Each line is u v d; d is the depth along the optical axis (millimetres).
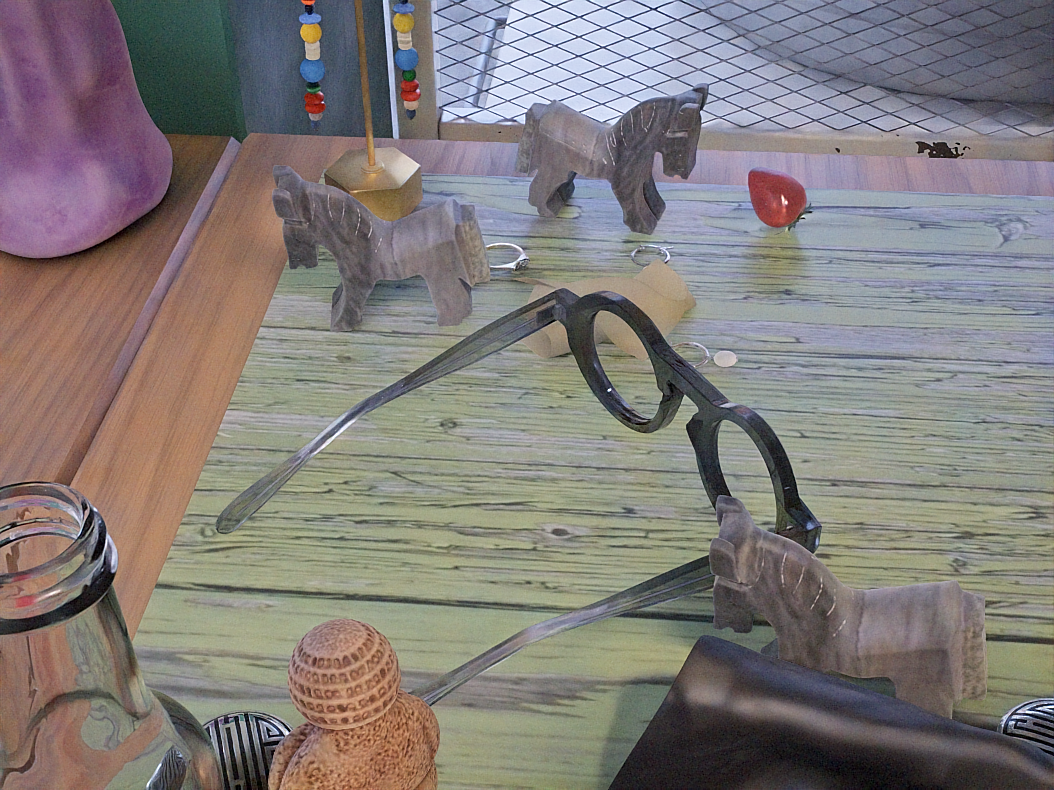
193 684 442
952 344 569
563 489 507
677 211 646
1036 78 1201
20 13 571
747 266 612
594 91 1246
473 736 426
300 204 548
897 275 606
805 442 525
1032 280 602
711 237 630
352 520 497
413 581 474
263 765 410
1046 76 1199
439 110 1108
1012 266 610
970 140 1072
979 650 402
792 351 567
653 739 375
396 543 488
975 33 1175
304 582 474
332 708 318
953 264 612
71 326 586
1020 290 596
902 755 362
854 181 666
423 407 543
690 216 643
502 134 1102
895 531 490
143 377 560
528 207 650
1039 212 642
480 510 500
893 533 489
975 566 477
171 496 508
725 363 556
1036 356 563
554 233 633
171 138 703
